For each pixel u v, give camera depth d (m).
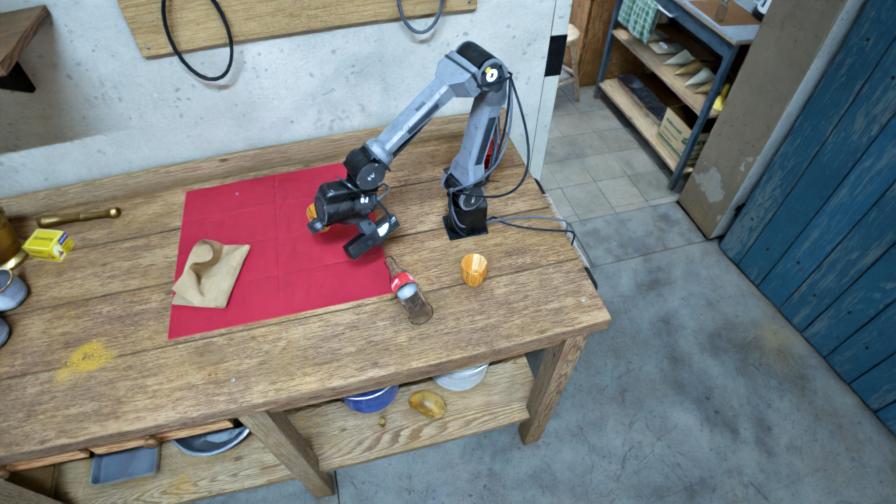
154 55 0.981
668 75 2.333
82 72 0.975
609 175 2.541
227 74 1.075
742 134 1.896
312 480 1.357
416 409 1.444
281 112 1.187
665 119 2.456
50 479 1.277
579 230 2.285
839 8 1.381
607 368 1.820
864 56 1.359
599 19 2.760
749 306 1.993
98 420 0.828
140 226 1.145
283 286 1.026
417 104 0.820
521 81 1.304
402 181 1.240
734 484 1.528
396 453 1.412
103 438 0.817
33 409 0.837
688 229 2.287
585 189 2.470
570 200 2.417
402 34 1.117
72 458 0.920
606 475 1.563
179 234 1.126
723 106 1.966
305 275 1.045
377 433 1.445
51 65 0.944
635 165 2.595
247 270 1.054
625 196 2.435
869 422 1.645
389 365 0.908
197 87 1.078
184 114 1.118
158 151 1.171
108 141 1.111
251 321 0.969
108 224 1.150
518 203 1.187
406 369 0.903
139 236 1.124
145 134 1.126
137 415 0.836
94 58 0.962
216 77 1.033
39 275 1.045
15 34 0.772
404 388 1.541
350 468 1.586
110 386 0.872
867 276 1.553
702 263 2.149
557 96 3.032
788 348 1.857
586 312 0.981
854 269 1.592
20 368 0.891
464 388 1.521
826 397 1.716
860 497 1.478
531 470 1.580
